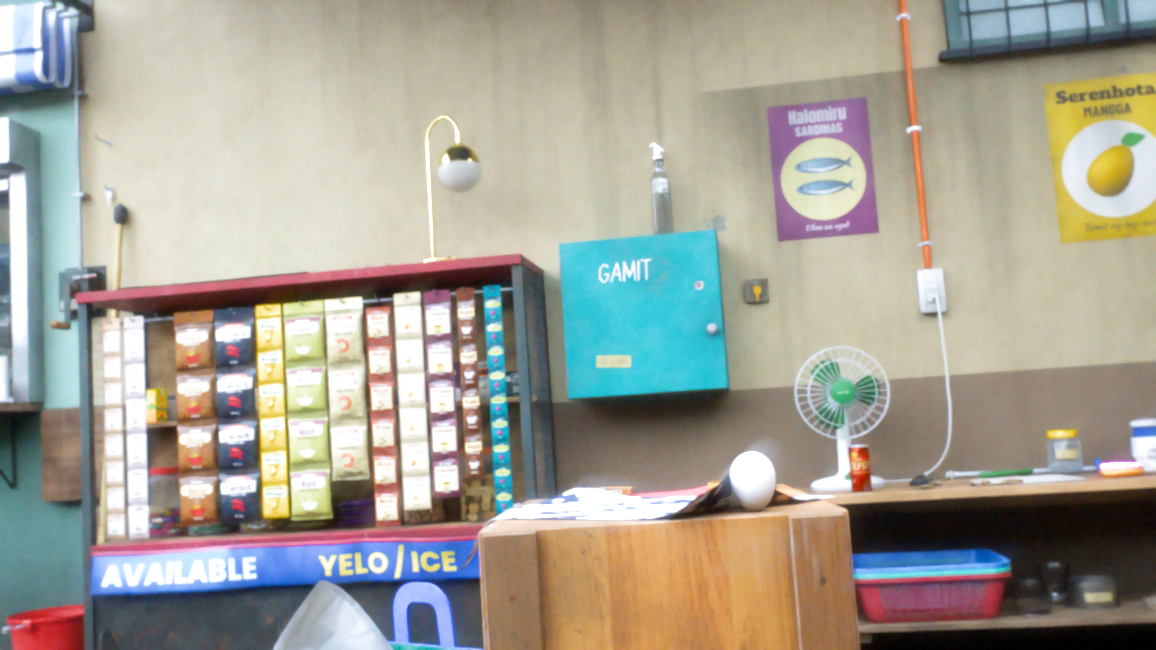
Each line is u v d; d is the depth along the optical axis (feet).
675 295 10.634
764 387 11.160
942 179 11.062
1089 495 10.316
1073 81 10.941
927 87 11.166
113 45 12.673
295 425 10.839
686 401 11.273
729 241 11.347
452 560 10.310
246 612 10.674
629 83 11.663
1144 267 10.685
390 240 11.932
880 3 11.317
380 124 12.068
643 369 10.620
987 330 10.865
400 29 12.129
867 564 10.470
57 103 12.721
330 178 12.105
